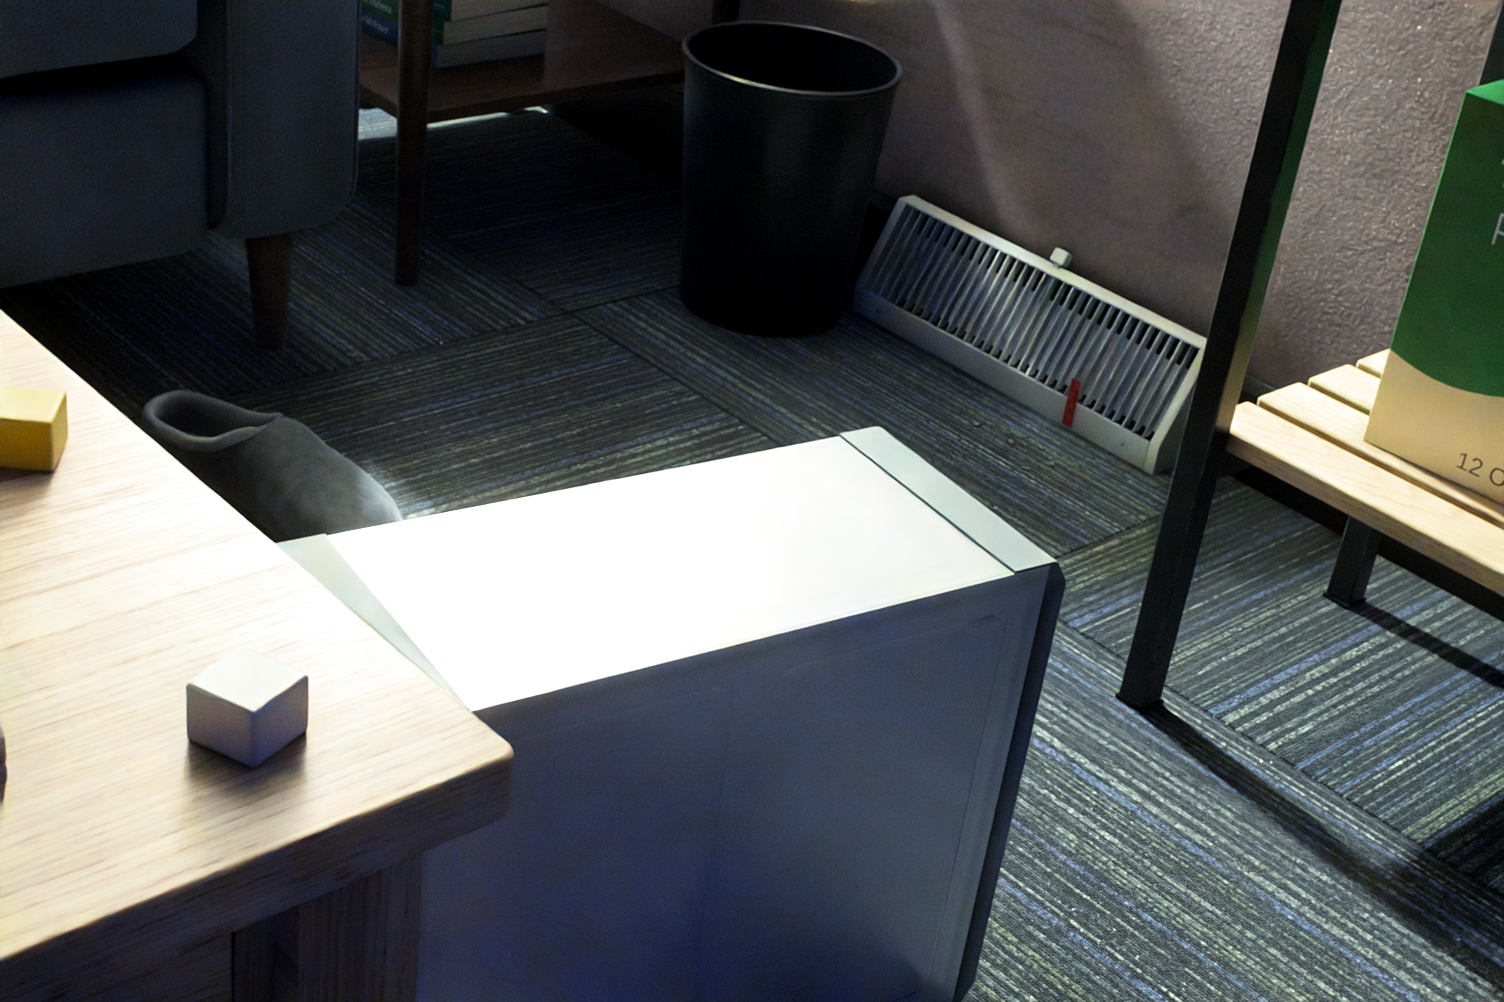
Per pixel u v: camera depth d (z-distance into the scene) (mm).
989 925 1409
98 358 1958
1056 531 1894
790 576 1124
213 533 842
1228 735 1642
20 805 683
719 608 1087
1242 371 1521
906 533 1181
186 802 695
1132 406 2024
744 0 2387
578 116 2651
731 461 1229
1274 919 1451
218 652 771
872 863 1213
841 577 1130
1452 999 1401
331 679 765
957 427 2052
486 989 1081
